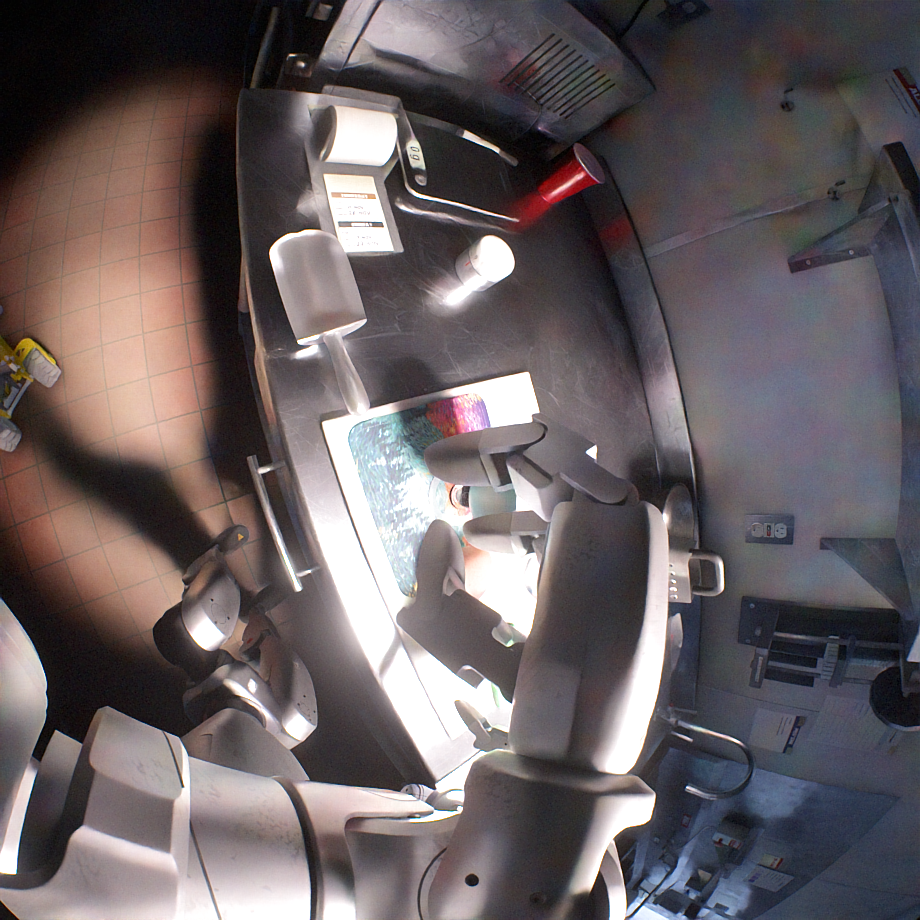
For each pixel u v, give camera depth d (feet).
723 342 1.879
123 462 2.484
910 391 0.852
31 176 1.236
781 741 1.805
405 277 1.270
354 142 0.924
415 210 1.308
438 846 0.174
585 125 1.788
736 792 1.433
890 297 0.859
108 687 2.002
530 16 0.846
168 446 2.795
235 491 3.213
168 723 2.334
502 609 1.420
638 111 1.607
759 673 1.615
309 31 0.894
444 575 0.435
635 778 0.202
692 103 1.309
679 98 1.349
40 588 1.720
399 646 1.168
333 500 1.074
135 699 2.170
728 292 1.739
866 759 1.043
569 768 0.202
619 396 2.173
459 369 1.403
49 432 1.943
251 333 2.761
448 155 1.361
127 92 1.749
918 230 0.402
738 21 0.698
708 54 1.009
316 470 1.047
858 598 1.356
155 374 2.707
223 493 3.133
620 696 0.216
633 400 2.297
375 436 1.129
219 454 3.130
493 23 0.887
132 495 2.527
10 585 1.466
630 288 2.227
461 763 1.279
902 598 0.790
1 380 1.271
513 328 1.608
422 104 1.424
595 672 0.230
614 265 2.255
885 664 0.971
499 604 1.411
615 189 1.996
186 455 2.912
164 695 2.396
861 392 1.226
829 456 1.475
